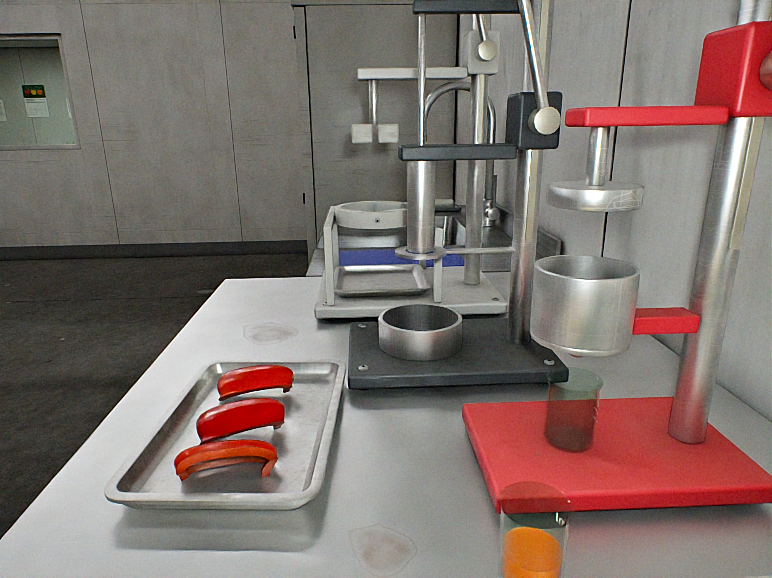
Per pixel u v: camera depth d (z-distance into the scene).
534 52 0.526
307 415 0.544
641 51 0.763
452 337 0.623
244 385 0.562
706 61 0.387
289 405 0.564
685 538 0.380
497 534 0.387
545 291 0.403
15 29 4.417
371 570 0.357
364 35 2.099
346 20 2.080
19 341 3.059
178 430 0.518
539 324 0.415
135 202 4.877
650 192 0.749
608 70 0.865
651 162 0.745
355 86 2.154
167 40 4.489
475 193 0.860
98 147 4.721
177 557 0.371
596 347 0.392
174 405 0.534
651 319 0.417
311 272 1.088
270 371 0.573
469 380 0.590
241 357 0.691
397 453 0.484
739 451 0.439
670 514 0.404
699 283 0.418
